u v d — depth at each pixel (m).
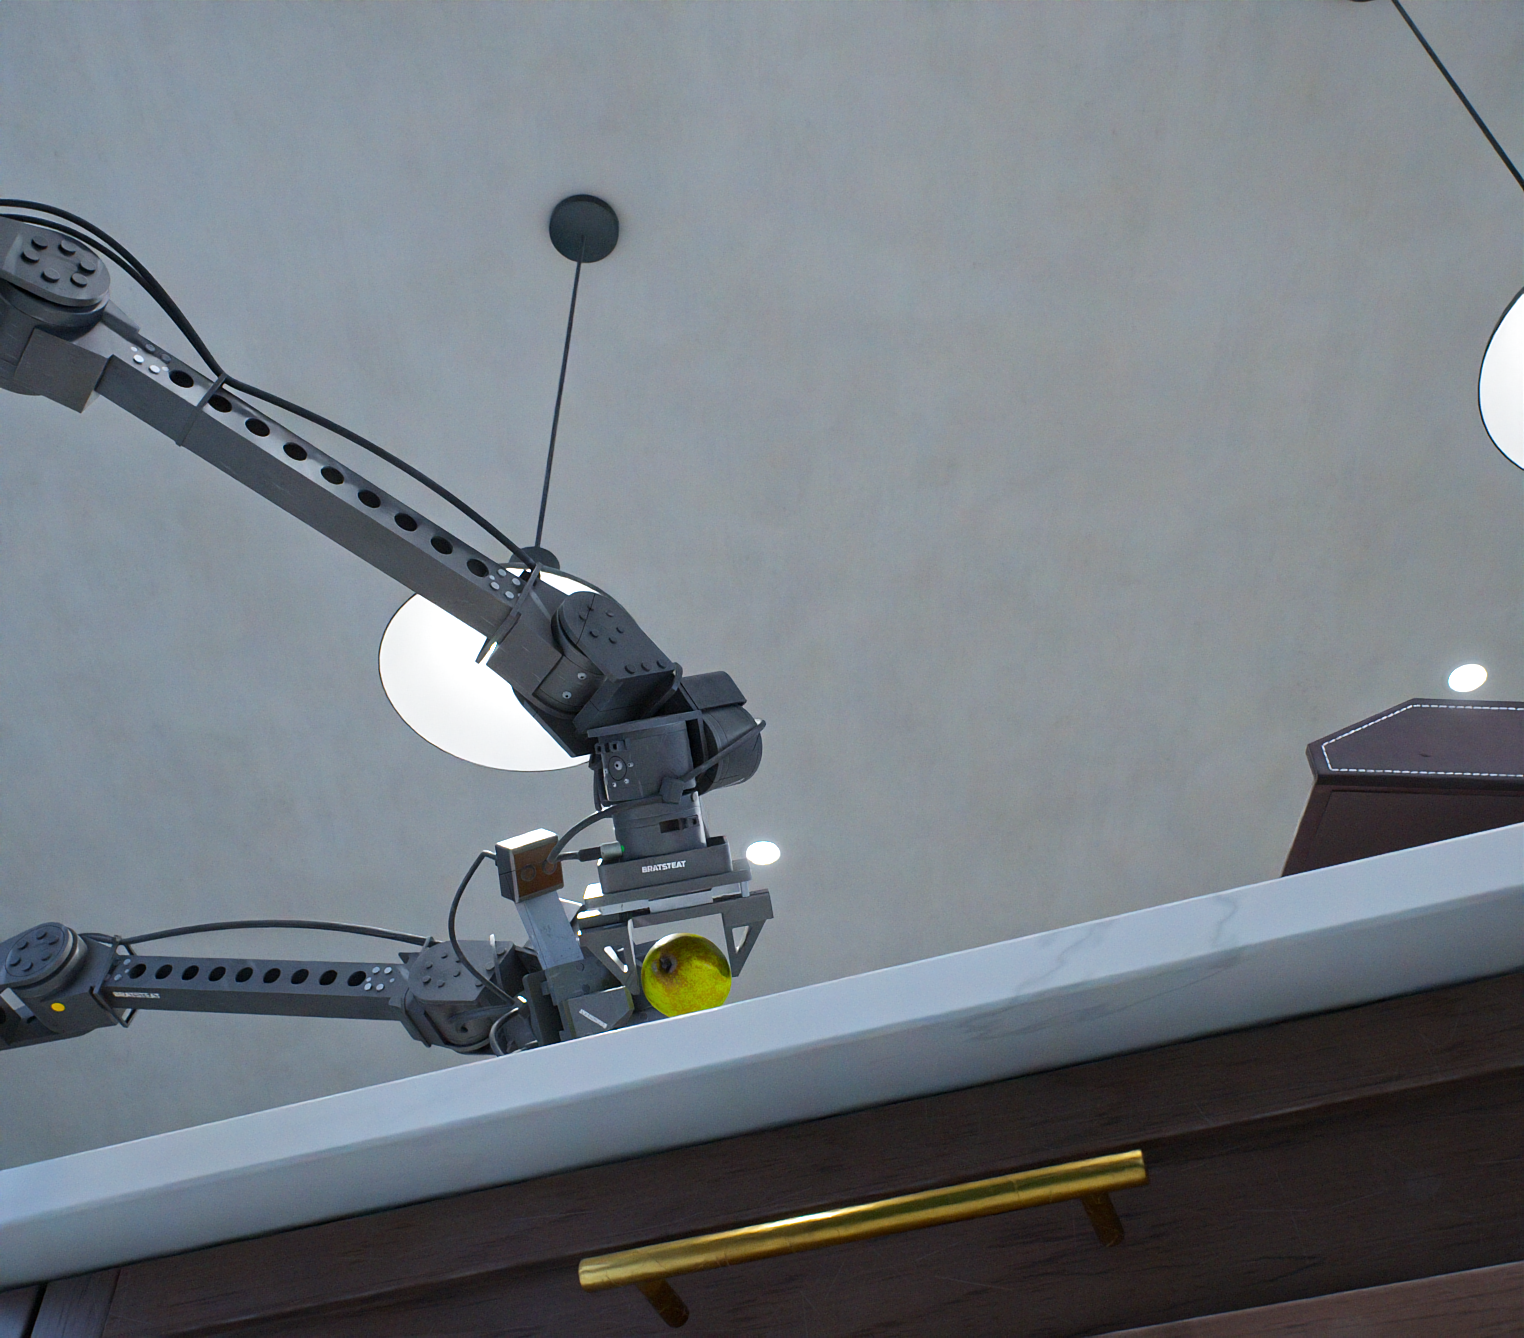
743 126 2.235
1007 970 0.658
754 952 3.321
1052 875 3.179
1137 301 2.402
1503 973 0.636
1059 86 2.201
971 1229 0.641
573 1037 1.218
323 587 2.732
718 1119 0.696
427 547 1.138
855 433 2.544
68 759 2.978
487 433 2.543
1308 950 0.628
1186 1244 0.609
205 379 1.120
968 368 2.472
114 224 2.323
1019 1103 0.663
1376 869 0.633
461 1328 0.687
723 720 1.177
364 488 1.140
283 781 3.015
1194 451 2.566
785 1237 0.606
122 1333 0.734
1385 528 2.660
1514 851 0.618
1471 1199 0.585
